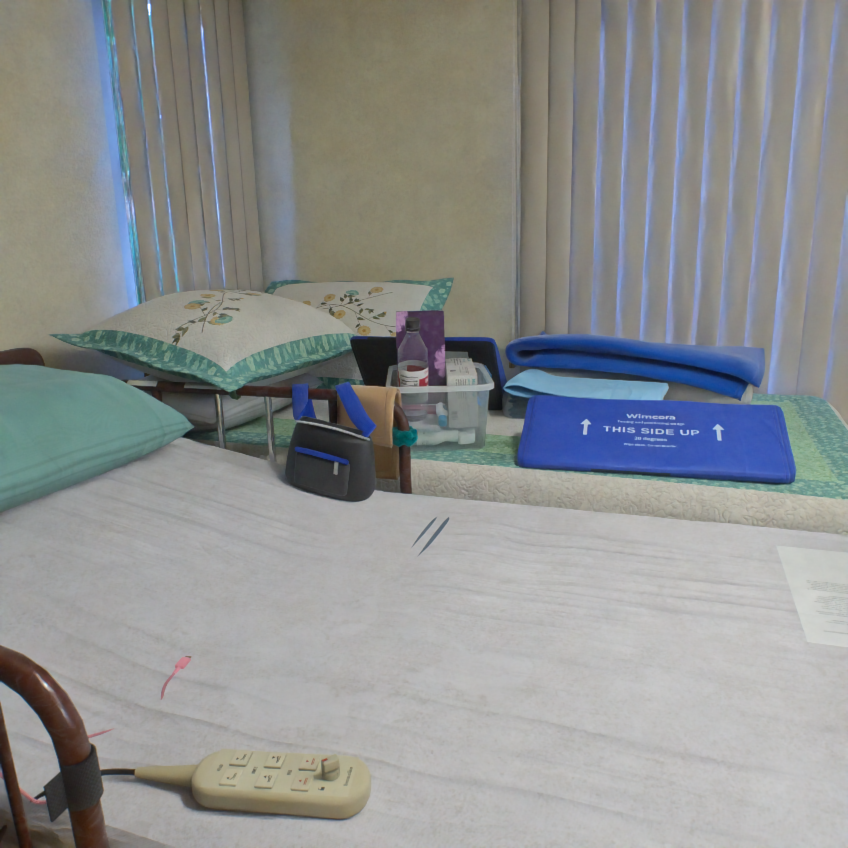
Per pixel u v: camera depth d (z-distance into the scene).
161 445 1.420
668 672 0.823
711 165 2.040
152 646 0.890
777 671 0.817
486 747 0.713
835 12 1.851
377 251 2.535
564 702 0.774
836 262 1.985
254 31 2.491
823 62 1.881
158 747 0.719
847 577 1.033
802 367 2.092
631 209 2.145
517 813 0.626
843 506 1.254
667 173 2.083
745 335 2.128
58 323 1.865
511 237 2.354
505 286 2.403
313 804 0.621
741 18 1.929
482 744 0.718
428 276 2.490
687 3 1.963
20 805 0.598
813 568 1.064
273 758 0.667
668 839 0.595
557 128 2.161
